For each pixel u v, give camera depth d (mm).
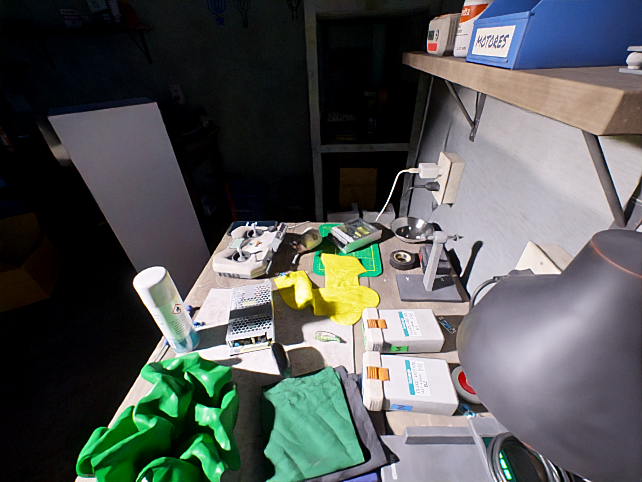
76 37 1777
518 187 457
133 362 1390
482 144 575
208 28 1705
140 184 1120
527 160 436
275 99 1916
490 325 196
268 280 628
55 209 1936
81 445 1104
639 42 208
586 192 330
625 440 144
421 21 1025
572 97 162
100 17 1643
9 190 2225
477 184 595
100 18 1646
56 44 1807
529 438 173
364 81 1819
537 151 413
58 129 906
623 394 145
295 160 2164
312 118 992
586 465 158
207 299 637
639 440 142
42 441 1121
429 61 428
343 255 747
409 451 376
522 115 448
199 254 1424
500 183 509
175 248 1331
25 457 1078
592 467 157
